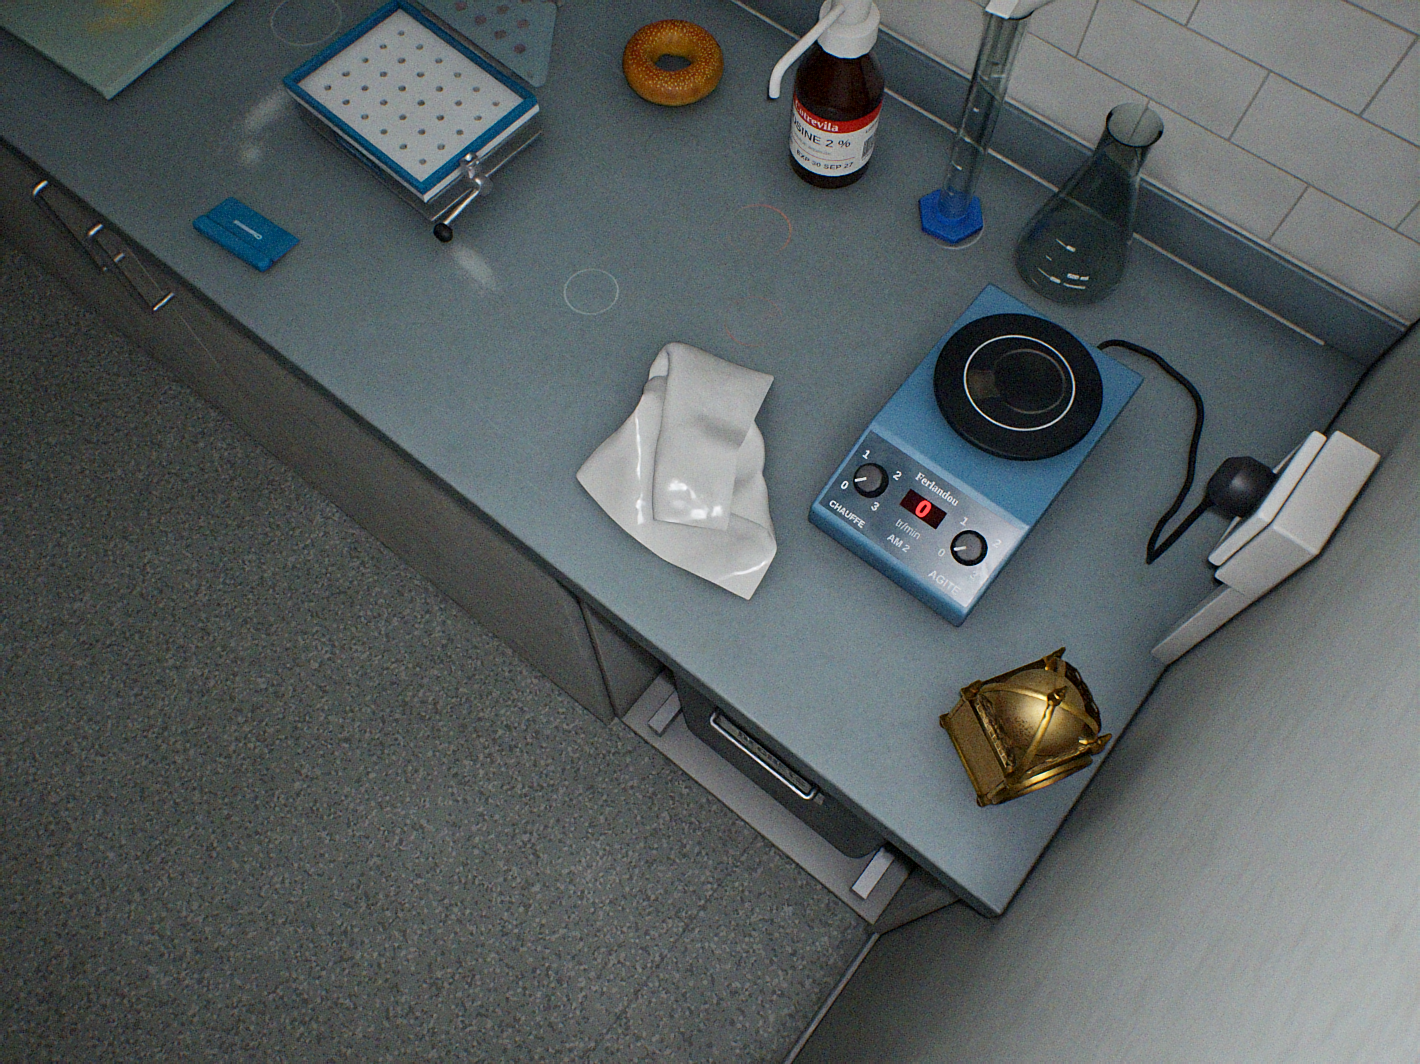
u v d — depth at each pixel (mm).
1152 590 931
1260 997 349
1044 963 625
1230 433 989
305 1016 1629
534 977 1649
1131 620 920
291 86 1071
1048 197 1091
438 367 1014
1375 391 913
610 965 1656
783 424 992
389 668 1834
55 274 1968
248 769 1769
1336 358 1020
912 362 1017
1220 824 503
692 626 917
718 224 1078
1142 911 522
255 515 1942
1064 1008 532
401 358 1018
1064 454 900
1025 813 859
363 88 1087
